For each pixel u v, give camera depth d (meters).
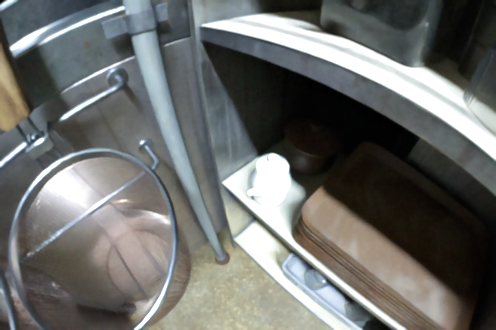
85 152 0.142
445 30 0.105
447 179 0.273
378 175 0.321
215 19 0.192
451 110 0.087
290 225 0.330
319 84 0.442
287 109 0.407
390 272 0.216
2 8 0.087
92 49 0.146
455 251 0.219
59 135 0.150
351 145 1.013
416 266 0.216
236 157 0.377
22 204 0.106
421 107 0.087
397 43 0.115
